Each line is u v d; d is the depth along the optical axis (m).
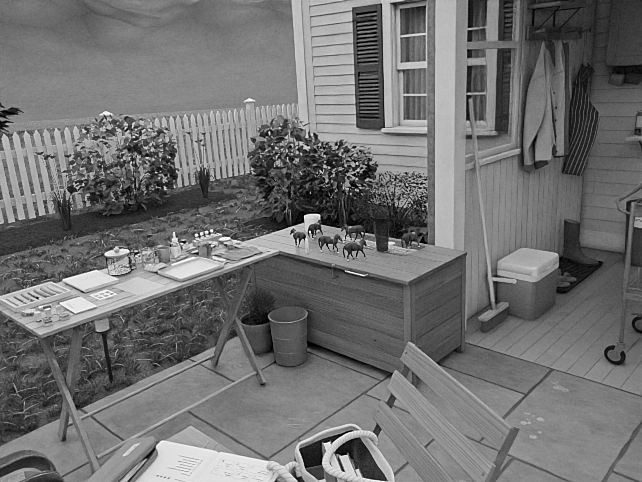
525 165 3.790
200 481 1.186
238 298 2.905
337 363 3.176
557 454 2.357
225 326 3.046
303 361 3.187
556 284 3.727
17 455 1.087
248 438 2.564
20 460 1.114
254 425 2.655
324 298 3.146
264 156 5.827
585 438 2.445
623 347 2.950
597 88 4.497
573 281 4.087
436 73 3.047
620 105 4.424
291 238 3.488
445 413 2.664
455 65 2.967
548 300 3.669
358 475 1.299
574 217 4.713
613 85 4.419
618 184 4.564
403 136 5.815
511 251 3.935
